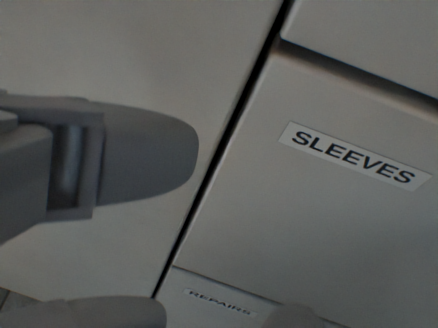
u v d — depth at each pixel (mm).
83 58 238
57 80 258
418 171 240
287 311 107
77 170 113
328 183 269
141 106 257
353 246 319
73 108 108
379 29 181
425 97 215
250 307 469
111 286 533
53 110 105
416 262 314
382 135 227
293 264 365
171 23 205
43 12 220
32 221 99
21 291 661
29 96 111
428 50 183
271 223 323
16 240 491
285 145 252
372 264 332
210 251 386
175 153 125
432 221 272
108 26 216
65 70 249
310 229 316
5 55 252
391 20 176
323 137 238
